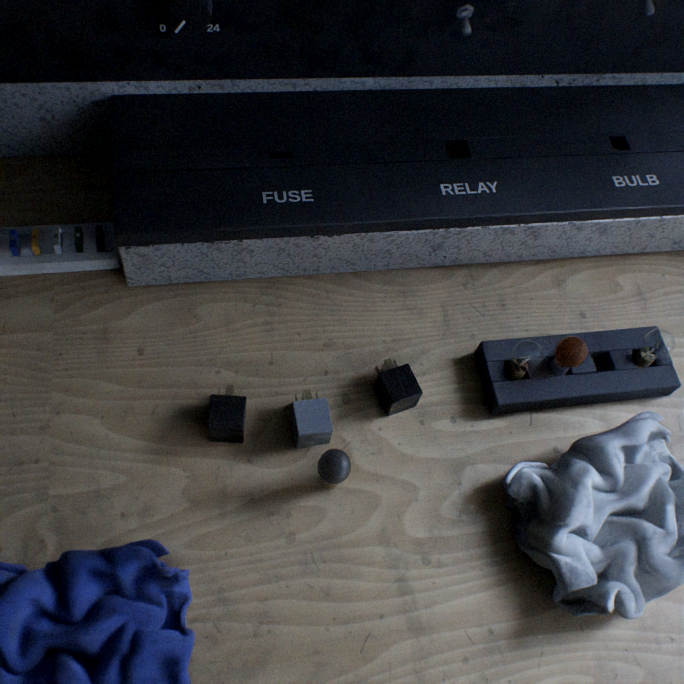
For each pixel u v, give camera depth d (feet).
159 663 1.546
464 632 1.741
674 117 2.324
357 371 2.034
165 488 1.814
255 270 2.092
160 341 2.002
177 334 2.018
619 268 2.323
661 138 2.271
